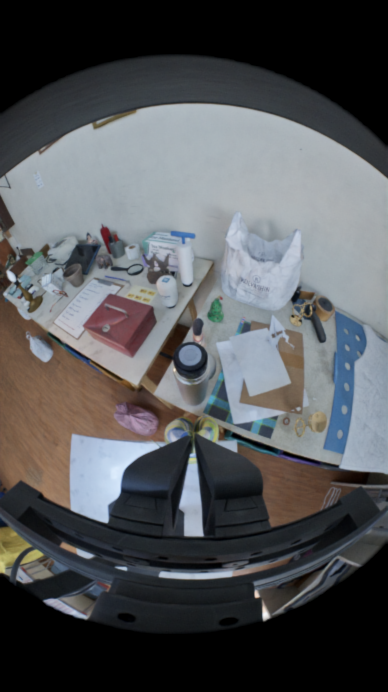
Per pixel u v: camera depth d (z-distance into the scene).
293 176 0.320
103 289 0.794
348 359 0.477
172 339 1.511
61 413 1.272
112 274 0.854
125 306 0.603
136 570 0.181
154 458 0.073
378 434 0.298
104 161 0.510
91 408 1.279
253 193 0.458
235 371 0.530
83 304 0.763
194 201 0.595
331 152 0.147
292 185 0.351
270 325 0.592
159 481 0.054
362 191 0.181
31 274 1.089
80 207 0.827
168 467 0.064
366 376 0.422
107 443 0.428
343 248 0.408
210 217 0.633
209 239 0.732
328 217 0.361
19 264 1.795
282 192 0.395
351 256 0.405
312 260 0.541
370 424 0.332
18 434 1.173
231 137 0.292
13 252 1.879
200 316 0.651
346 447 0.330
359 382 0.421
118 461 0.401
